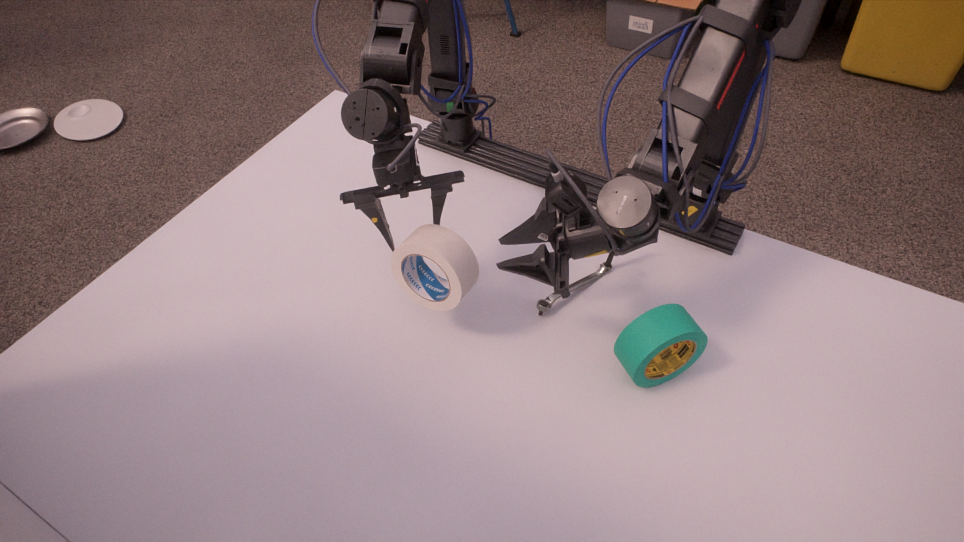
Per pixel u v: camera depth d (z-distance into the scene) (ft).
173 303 3.450
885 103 8.104
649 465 2.722
